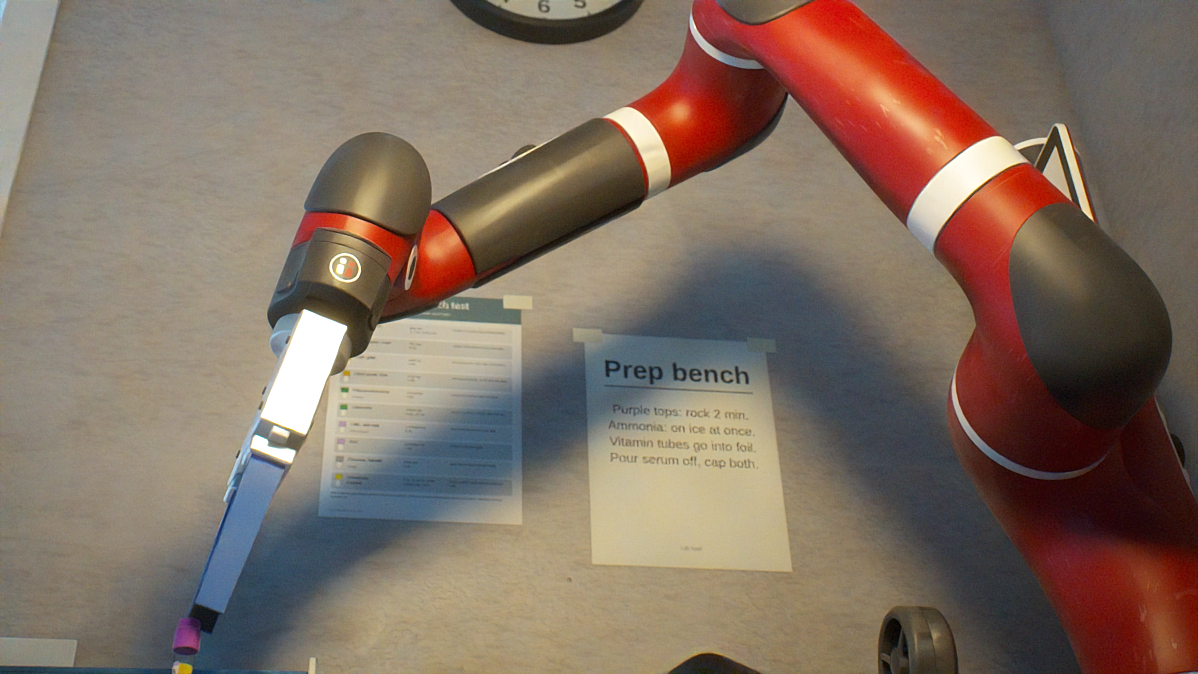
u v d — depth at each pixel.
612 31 2.175
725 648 1.625
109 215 1.875
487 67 2.104
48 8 2.059
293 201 1.922
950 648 1.185
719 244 1.961
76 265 1.825
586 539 1.684
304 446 1.713
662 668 1.603
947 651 1.184
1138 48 2.017
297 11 2.126
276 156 1.963
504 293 1.874
